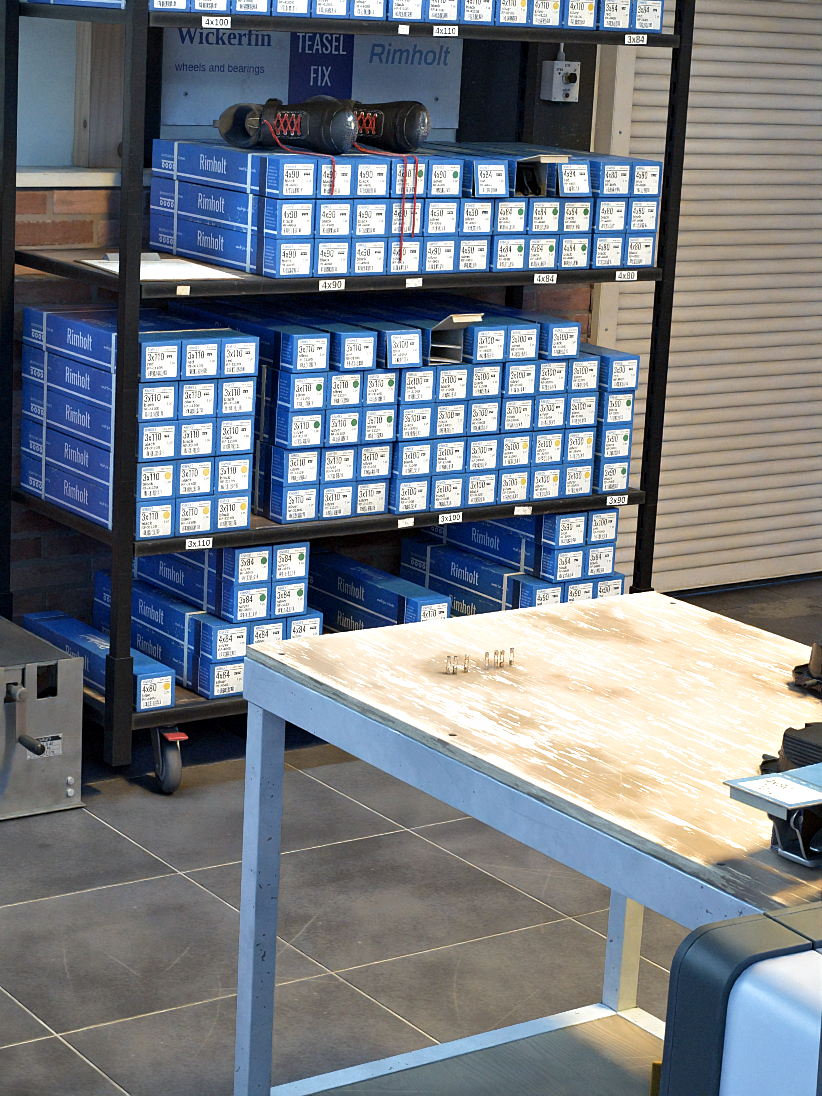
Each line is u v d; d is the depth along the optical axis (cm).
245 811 288.6
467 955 394.9
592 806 233.8
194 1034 359.6
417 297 525.1
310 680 273.0
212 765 483.6
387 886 423.5
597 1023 326.0
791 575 664.8
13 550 509.5
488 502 494.9
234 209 462.7
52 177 493.1
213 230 470.0
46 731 448.6
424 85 560.7
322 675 273.3
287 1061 352.2
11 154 471.0
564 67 578.0
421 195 468.4
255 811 286.6
